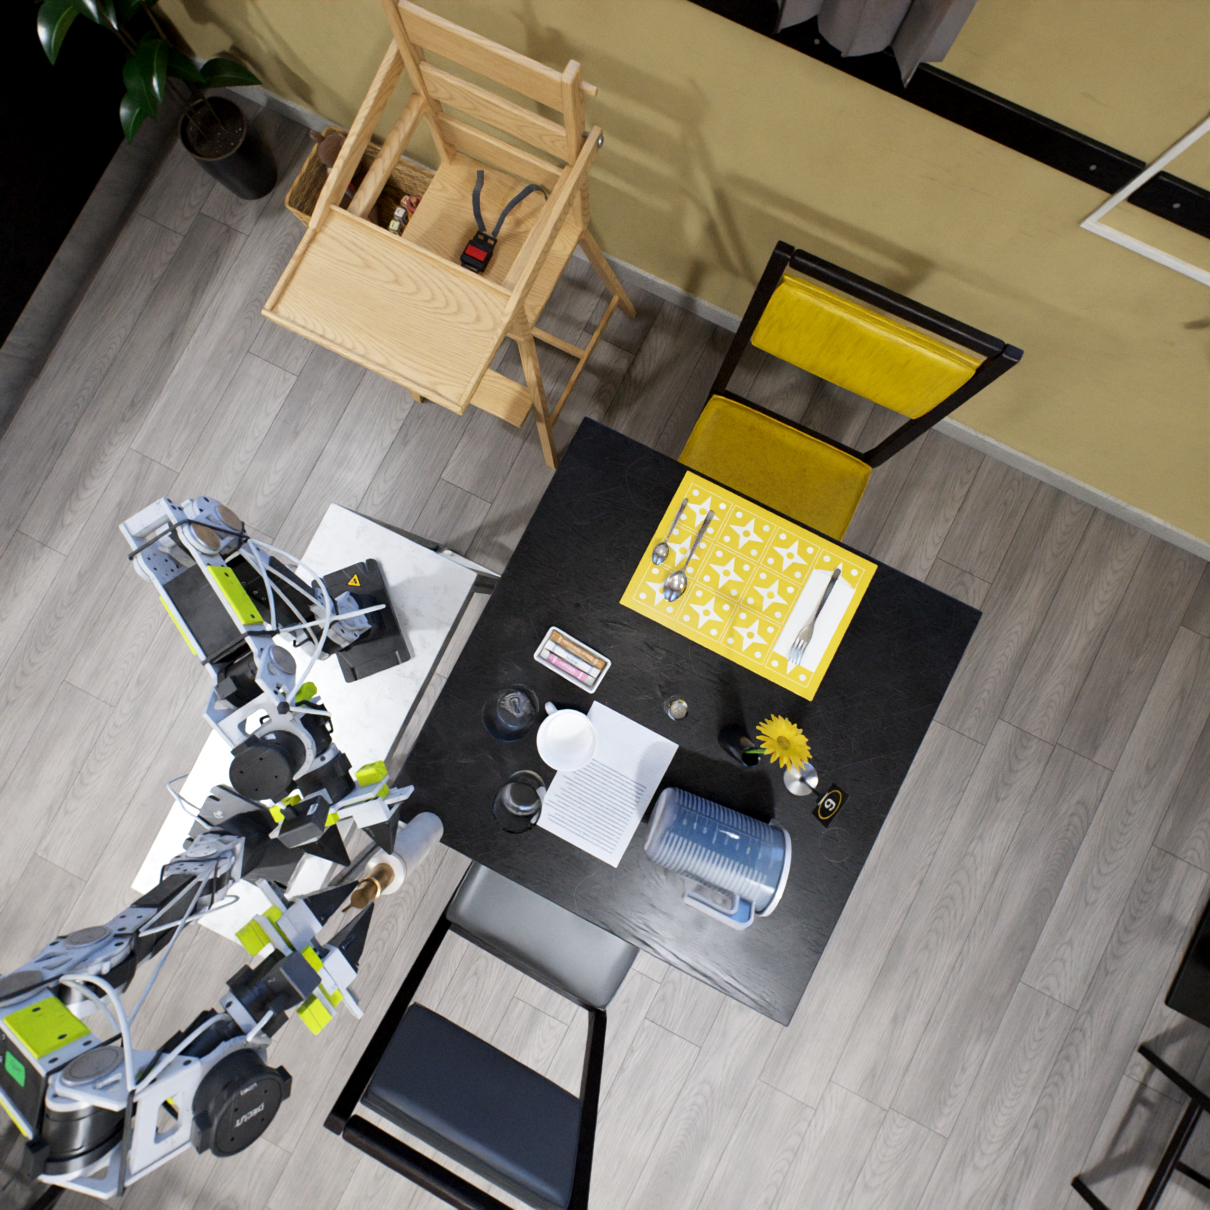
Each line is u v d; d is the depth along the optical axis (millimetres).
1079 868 1674
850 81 949
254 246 1827
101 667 1747
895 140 1005
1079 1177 1620
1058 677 1710
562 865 964
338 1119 840
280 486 1776
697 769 971
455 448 1777
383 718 1044
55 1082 482
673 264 1636
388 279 1043
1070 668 1711
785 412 1772
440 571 1060
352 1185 1642
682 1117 1643
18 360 1766
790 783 962
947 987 1657
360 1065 917
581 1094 1074
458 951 1680
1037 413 1494
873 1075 1644
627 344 1792
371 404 1789
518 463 1772
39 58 1464
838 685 977
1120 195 907
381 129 1697
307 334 1028
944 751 1700
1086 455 1559
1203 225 888
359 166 1650
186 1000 1681
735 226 1381
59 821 1719
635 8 1005
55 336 1816
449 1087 945
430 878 1695
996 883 1674
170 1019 1678
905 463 1757
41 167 1570
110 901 1702
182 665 1744
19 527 1778
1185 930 1659
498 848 967
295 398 1794
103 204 1780
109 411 1798
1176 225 918
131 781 1724
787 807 966
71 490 1783
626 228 1585
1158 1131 1625
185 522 668
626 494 1003
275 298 1035
